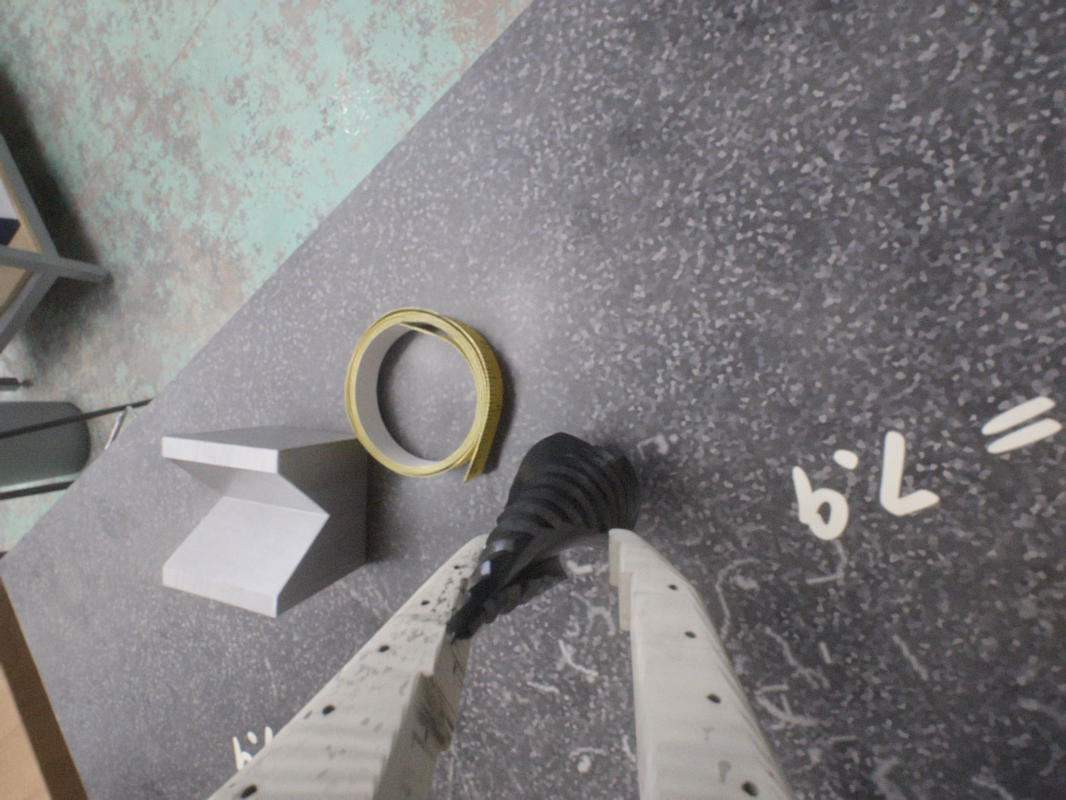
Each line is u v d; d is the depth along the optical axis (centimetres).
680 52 13.8
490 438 16.1
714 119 13.6
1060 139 11.0
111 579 24.6
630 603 7.8
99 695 25.3
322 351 19.0
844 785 13.1
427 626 6.5
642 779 5.1
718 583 14.1
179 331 155.7
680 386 14.2
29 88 179.7
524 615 16.3
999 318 11.5
